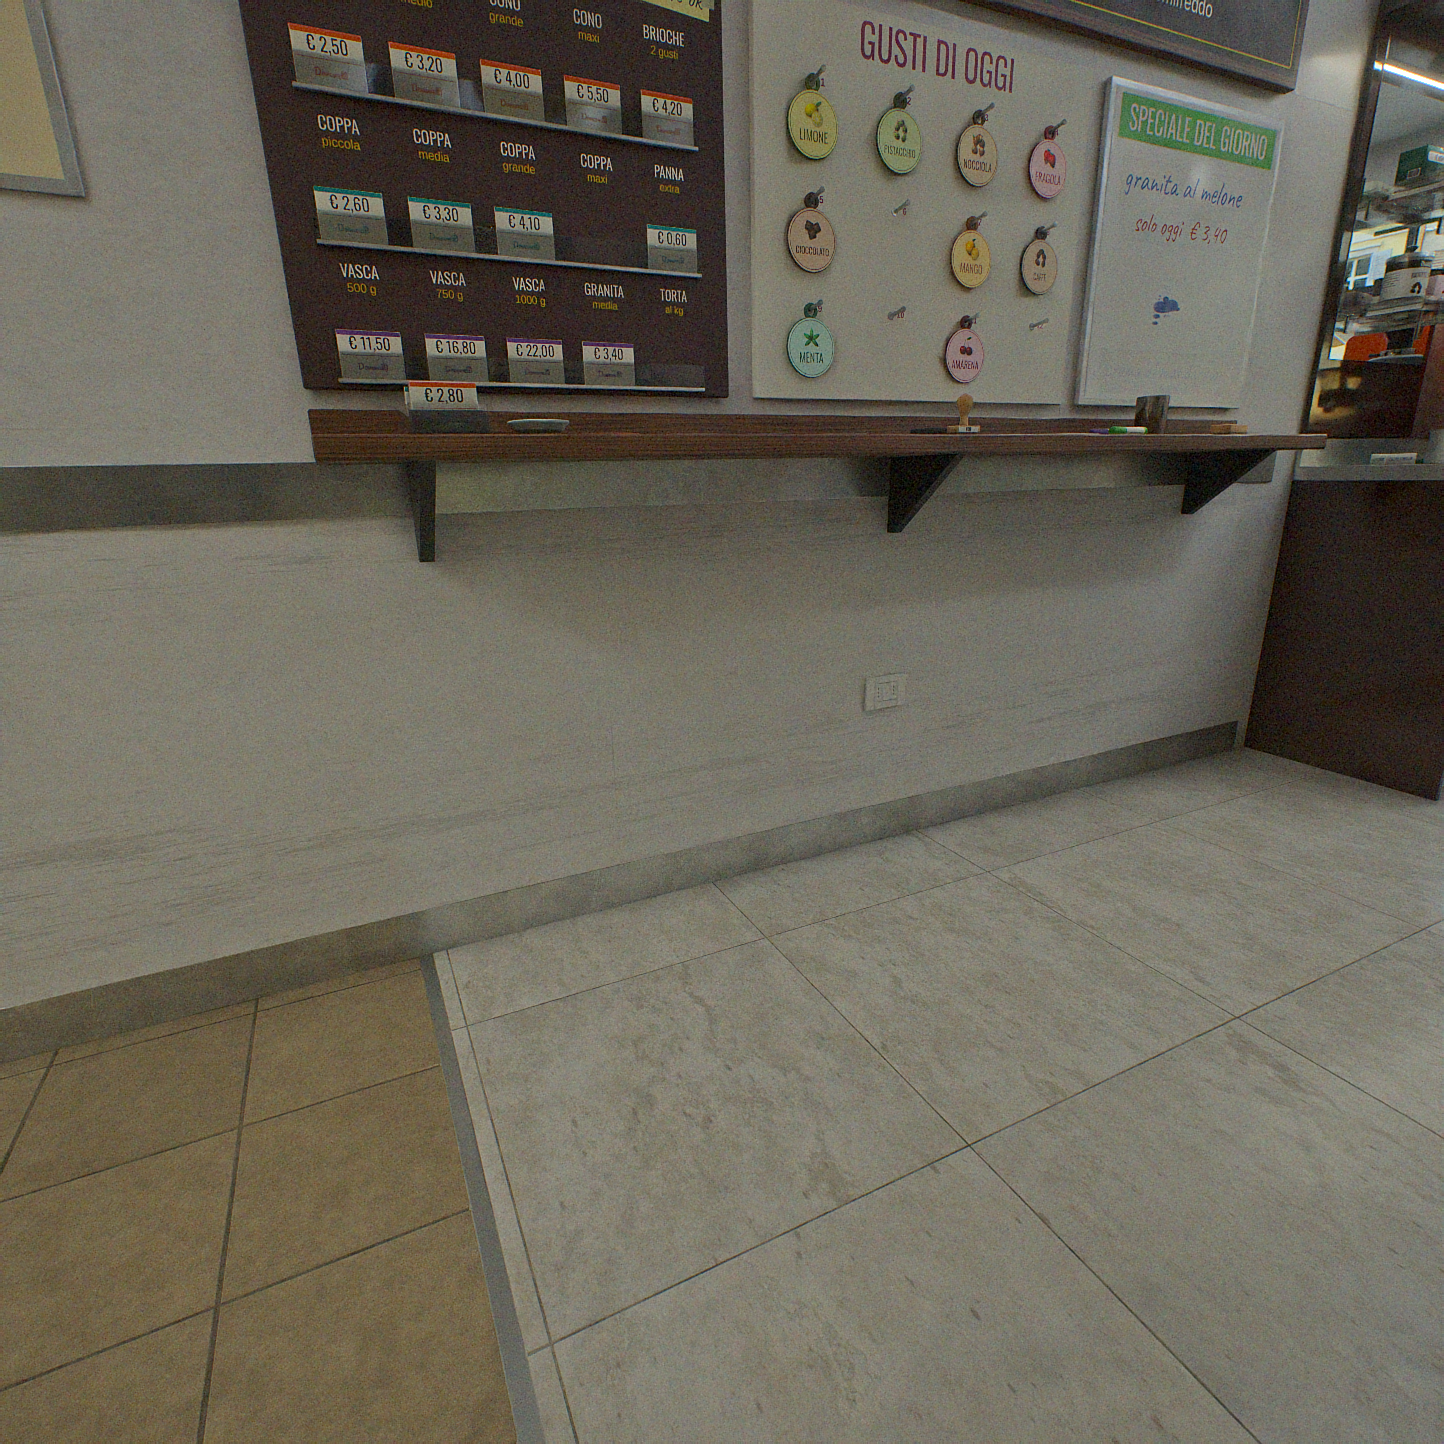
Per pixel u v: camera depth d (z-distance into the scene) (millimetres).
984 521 1950
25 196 1078
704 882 1861
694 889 1839
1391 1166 1077
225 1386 846
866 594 1853
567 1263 970
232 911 1430
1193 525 2289
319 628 1372
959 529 1923
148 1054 1345
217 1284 955
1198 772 2467
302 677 1380
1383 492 2220
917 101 1571
